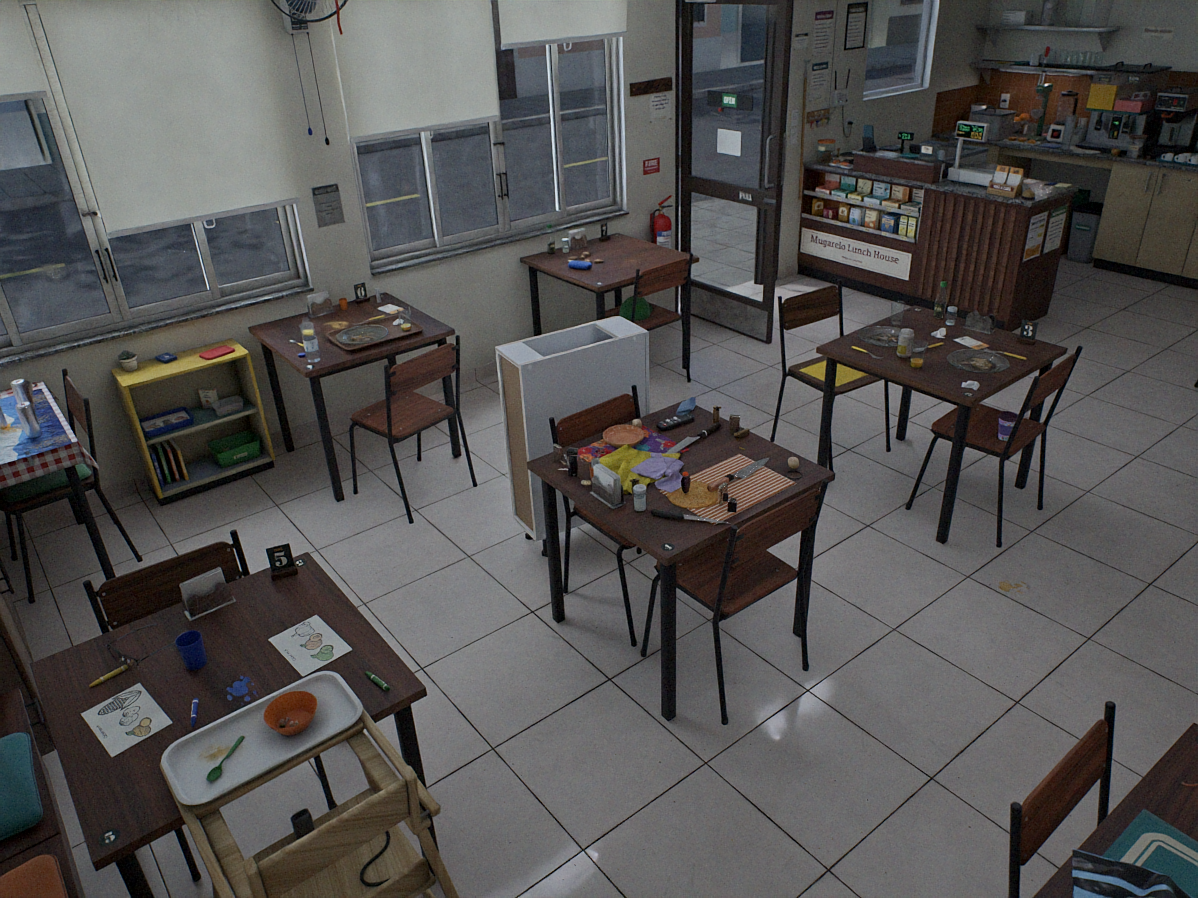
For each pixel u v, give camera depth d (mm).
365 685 2332
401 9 4628
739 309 6253
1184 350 5814
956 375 3860
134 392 4508
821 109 6948
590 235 5979
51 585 4022
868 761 2984
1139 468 4553
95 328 4345
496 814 2854
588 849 2729
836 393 4452
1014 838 1849
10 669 2841
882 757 2996
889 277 6751
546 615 3709
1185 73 6845
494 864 2696
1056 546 3997
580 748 3079
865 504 4355
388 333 4546
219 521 4439
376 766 2078
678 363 5936
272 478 4795
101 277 4287
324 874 2051
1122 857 1813
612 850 2723
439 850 2746
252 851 2768
